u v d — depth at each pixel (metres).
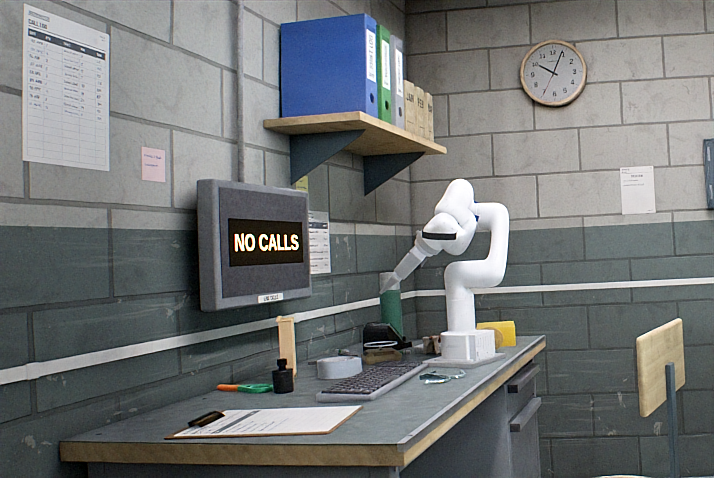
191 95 1.655
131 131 1.446
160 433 1.252
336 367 1.800
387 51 2.207
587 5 3.135
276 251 1.843
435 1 3.187
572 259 3.108
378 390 1.562
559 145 3.126
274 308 1.989
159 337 1.500
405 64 3.174
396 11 3.081
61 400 1.221
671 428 1.465
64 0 1.269
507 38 3.157
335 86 2.045
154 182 1.513
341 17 2.050
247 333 1.845
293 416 1.358
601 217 3.104
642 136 3.101
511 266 3.126
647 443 3.061
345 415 1.358
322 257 2.302
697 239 3.071
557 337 3.103
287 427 1.269
